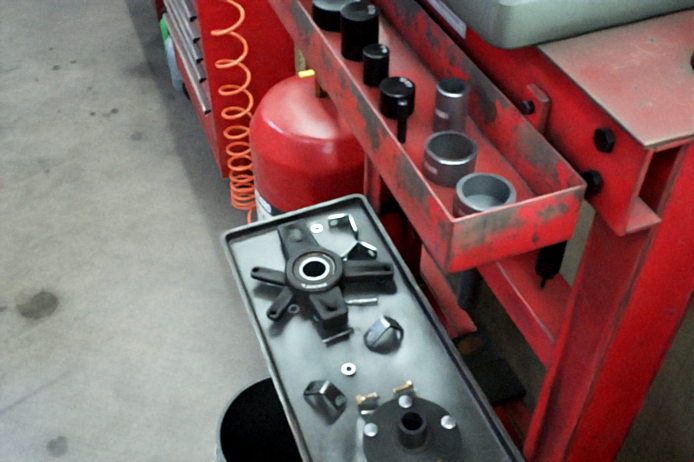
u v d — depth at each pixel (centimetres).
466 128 80.6
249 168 250.9
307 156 168.2
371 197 141.6
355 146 169.4
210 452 201.2
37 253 254.3
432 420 106.2
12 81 329.5
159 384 216.7
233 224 264.5
